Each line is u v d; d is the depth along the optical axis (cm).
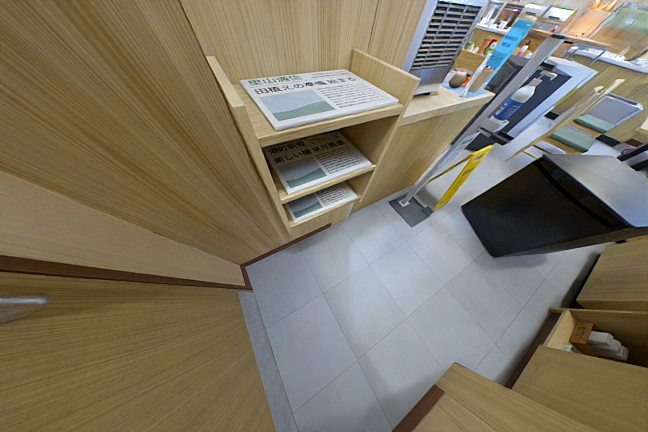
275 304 96.4
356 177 52.7
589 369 65.9
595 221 75.3
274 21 24.4
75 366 21.1
